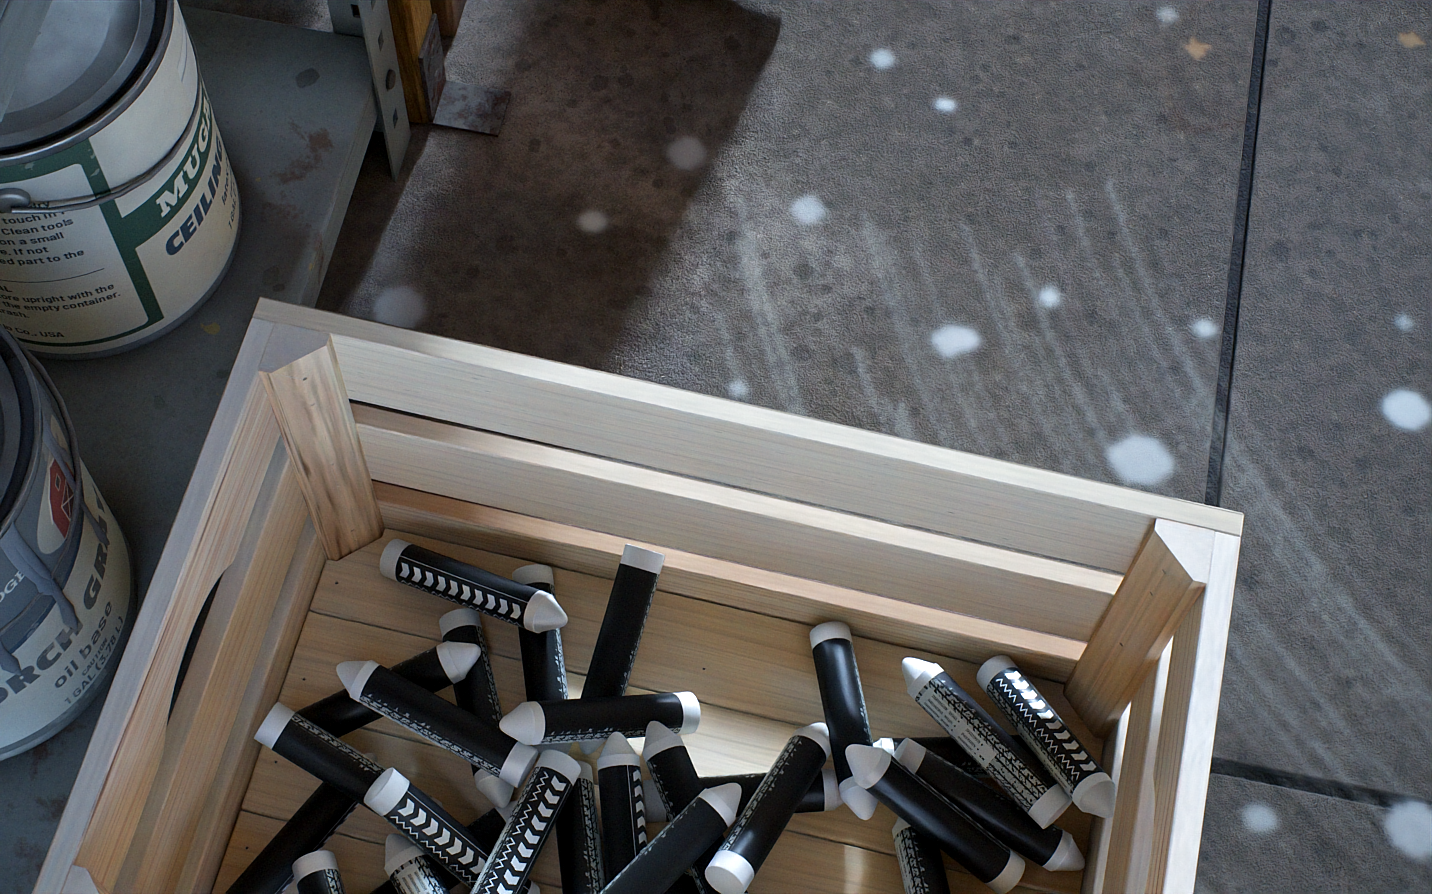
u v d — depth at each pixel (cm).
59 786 101.2
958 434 121.7
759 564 107.3
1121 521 93.2
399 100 125.4
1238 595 117.6
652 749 105.3
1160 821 89.1
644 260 126.4
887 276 126.3
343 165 117.2
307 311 95.8
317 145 117.7
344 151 117.5
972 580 102.8
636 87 132.0
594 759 109.4
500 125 130.2
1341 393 123.4
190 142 103.9
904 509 97.4
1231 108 132.2
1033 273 126.6
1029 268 126.7
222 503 93.6
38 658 95.7
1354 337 125.0
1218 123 131.6
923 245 127.3
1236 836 111.5
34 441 88.2
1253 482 120.7
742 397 122.5
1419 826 111.9
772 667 111.8
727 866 100.3
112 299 107.0
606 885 106.5
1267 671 115.6
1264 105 132.3
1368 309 125.9
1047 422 122.1
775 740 110.0
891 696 111.2
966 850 104.3
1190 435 122.0
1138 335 124.8
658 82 132.2
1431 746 113.9
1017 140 130.8
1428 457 121.6
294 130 118.1
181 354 111.7
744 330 124.4
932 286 126.0
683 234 127.3
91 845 86.2
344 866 106.6
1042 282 126.3
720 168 129.4
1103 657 104.3
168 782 95.5
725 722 110.4
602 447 99.2
